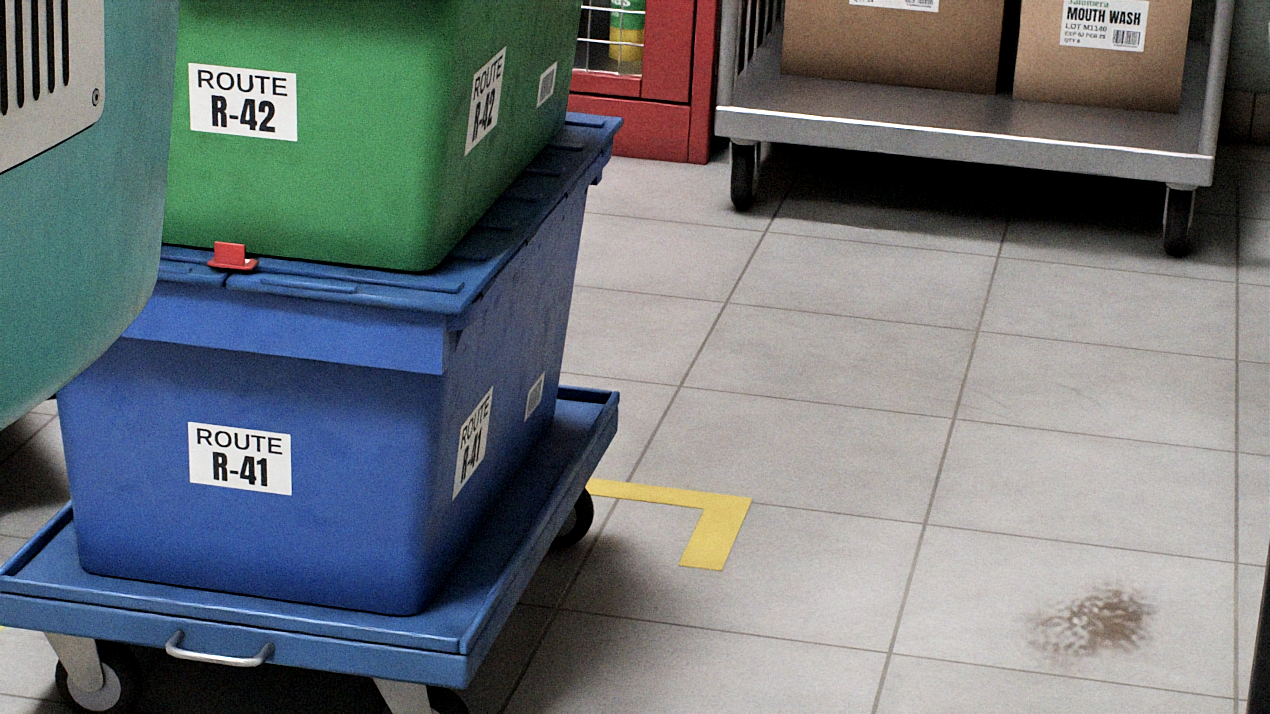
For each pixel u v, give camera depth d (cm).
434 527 238.8
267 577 241.6
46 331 72.9
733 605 280.3
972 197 421.1
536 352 269.0
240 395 234.8
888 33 412.5
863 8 412.0
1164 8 402.6
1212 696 266.6
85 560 245.2
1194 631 280.1
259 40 224.1
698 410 331.1
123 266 77.4
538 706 257.5
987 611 282.1
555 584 282.8
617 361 345.5
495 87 239.7
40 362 72.8
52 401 323.1
